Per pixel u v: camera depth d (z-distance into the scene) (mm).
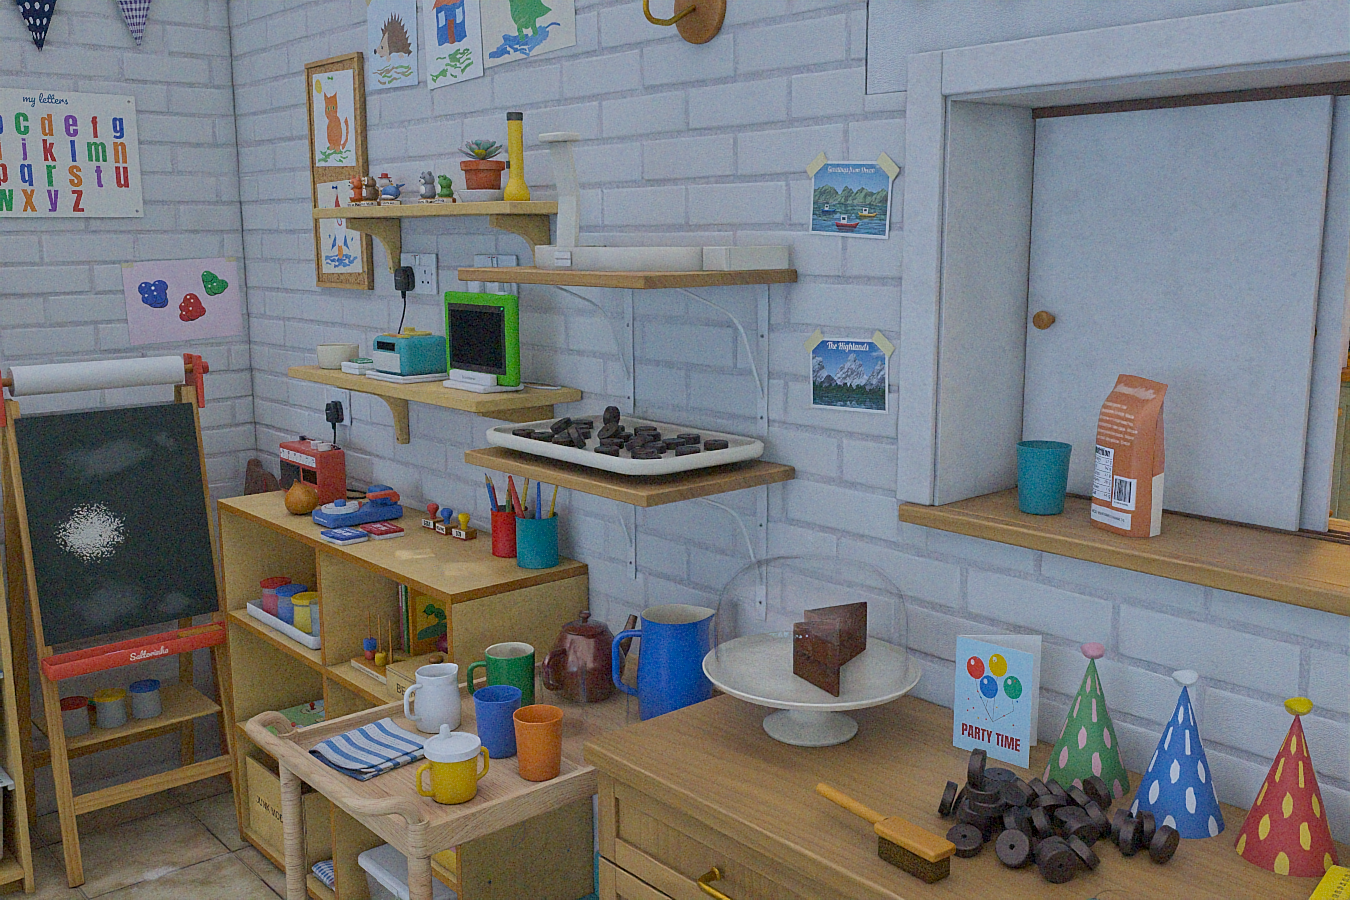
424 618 2665
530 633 2289
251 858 3004
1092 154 1695
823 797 1472
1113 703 1555
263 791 2991
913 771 1541
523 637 2280
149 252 3233
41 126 3024
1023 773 1533
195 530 3068
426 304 2701
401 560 2392
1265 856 1303
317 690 3163
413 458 2821
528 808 1695
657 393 2150
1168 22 1386
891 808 1443
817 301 1848
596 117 2185
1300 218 1502
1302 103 1485
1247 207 1547
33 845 3075
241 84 3284
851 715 1719
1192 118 1586
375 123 2775
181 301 3299
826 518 1883
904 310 1708
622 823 1638
